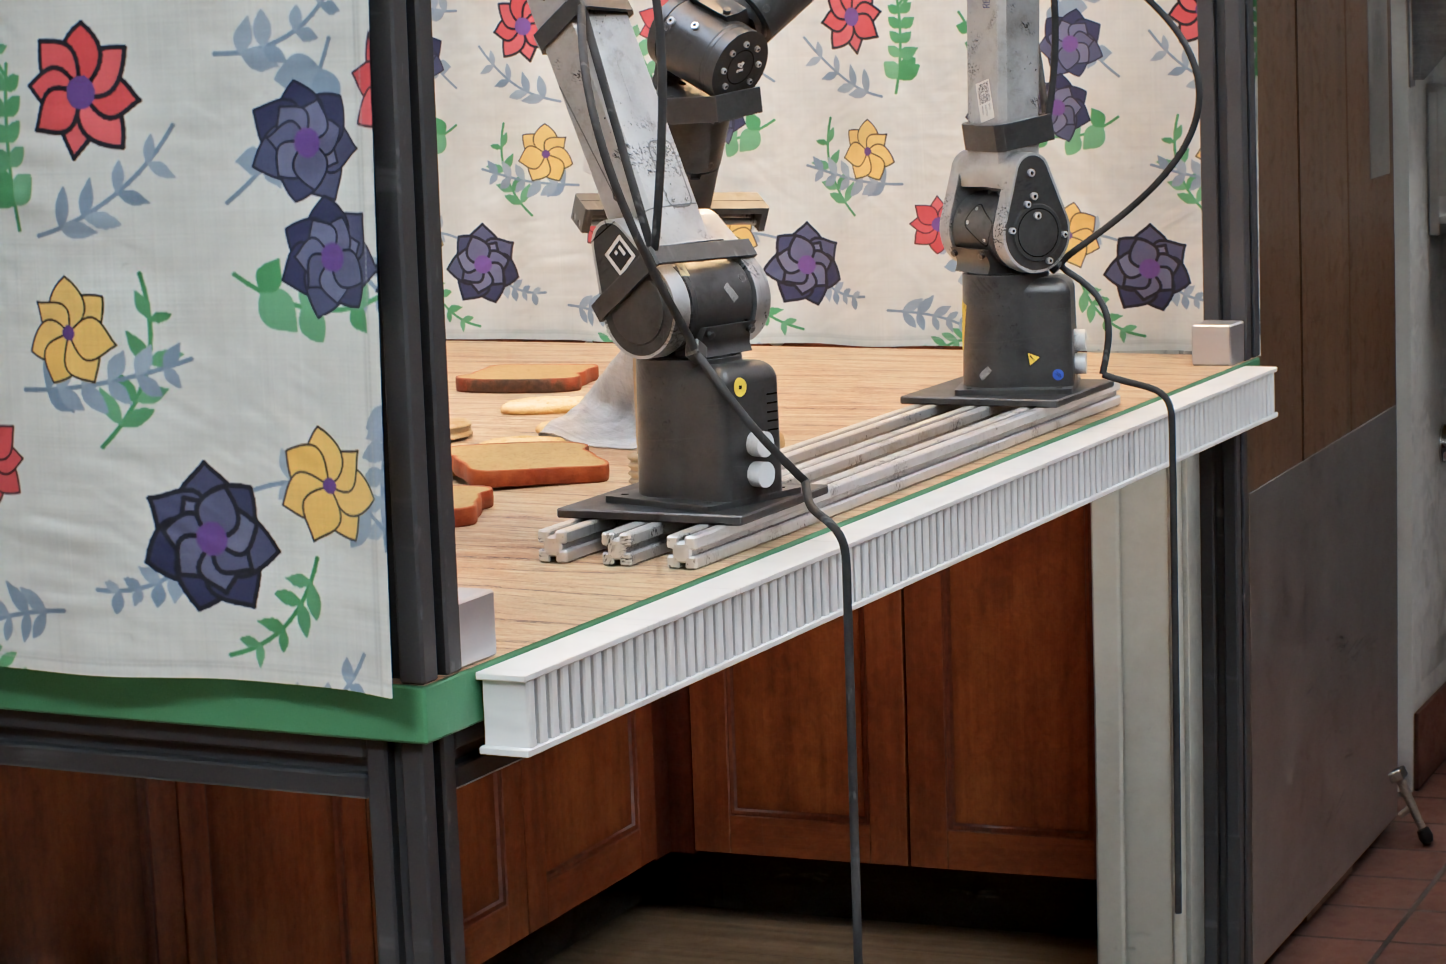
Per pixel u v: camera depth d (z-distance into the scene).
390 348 1.728
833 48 3.198
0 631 1.831
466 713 1.789
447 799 1.793
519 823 4.135
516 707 1.791
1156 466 2.692
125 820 3.350
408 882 1.793
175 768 1.839
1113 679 4.086
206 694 1.810
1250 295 3.001
